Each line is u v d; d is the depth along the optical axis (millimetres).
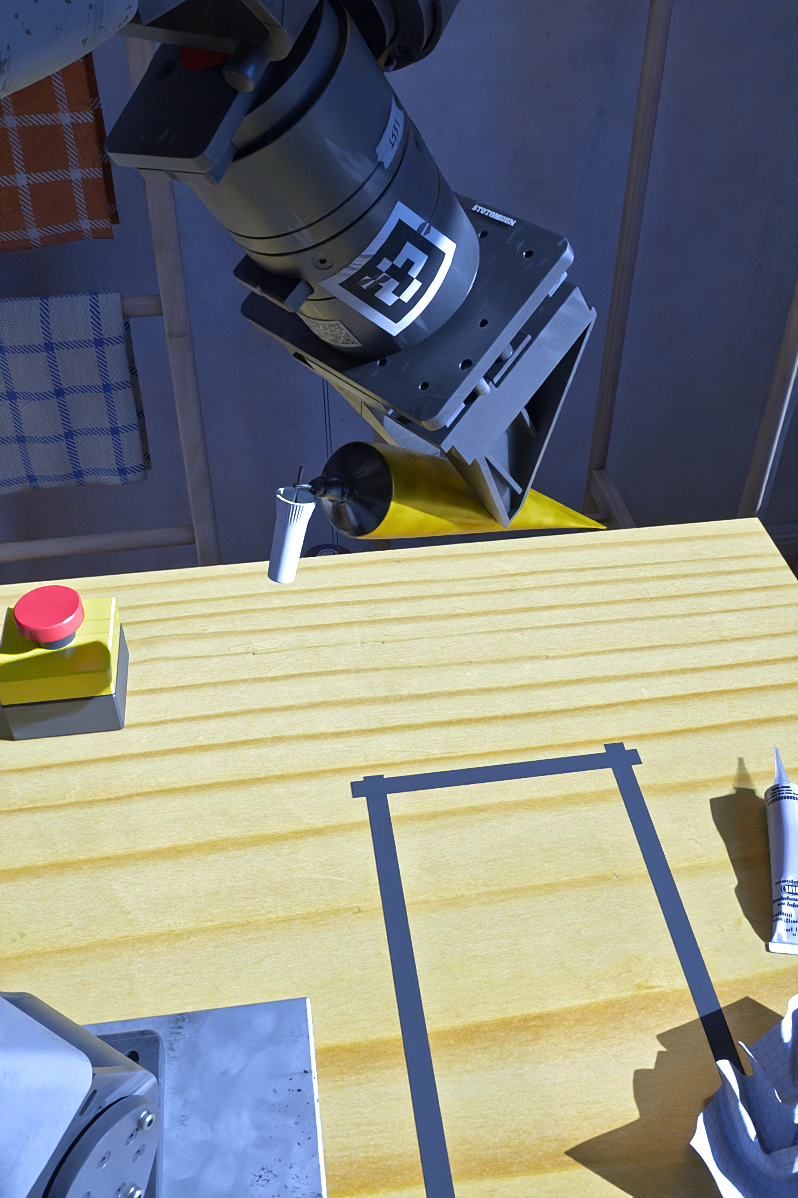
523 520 444
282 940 561
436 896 581
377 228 300
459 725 673
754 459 1023
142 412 1345
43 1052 308
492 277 337
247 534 1718
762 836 610
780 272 1551
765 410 991
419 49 305
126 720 676
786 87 1373
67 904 577
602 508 1516
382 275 313
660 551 802
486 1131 488
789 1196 461
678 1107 495
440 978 545
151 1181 445
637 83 1343
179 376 1263
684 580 777
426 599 762
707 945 558
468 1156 480
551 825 616
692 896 580
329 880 589
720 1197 466
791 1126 463
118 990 540
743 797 630
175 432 1575
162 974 546
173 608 755
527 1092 501
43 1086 303
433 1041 520
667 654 720
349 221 294
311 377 1549
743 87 1365
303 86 263
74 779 641
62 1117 318
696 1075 507
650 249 1496
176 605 757
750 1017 528
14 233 1186
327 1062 512
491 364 331
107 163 1202
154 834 611
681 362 1627
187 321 1233
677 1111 494
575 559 795
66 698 645
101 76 1245
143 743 662
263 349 1508
